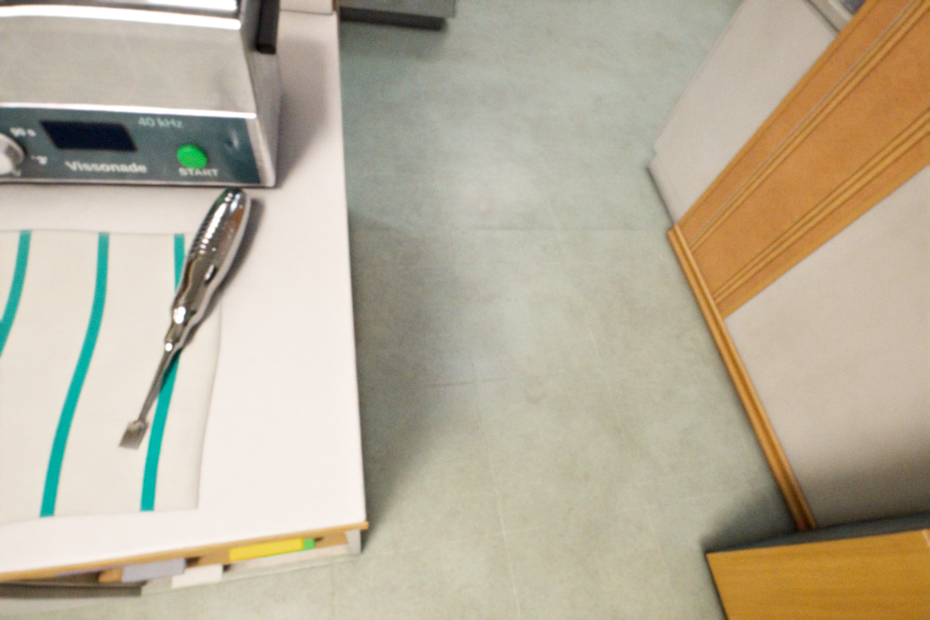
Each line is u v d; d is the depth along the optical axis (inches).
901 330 41.03
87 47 10.28
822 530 42.99
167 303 12.59
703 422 55.74
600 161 75.57
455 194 65.37
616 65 91.34
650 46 98.10
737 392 58.75
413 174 65.60
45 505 9.84
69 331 11.69
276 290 13.49
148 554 9.91
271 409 11.85
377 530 42.95
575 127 78.62
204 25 10.32
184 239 13.63
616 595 44.41
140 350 11.84
